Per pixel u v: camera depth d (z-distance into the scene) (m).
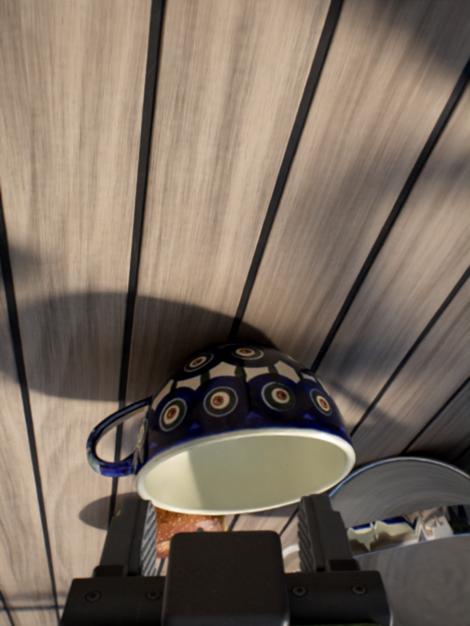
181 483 0.383
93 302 0.319
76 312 0.323
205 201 0.272
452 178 0.279
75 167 0.250
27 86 0.220
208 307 0.333
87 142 0.241
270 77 0.228
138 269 0.304
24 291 0.306
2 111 0.226
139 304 0.324
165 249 0.293
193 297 0.325
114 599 0.208
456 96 0.246
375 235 0.304
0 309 0.314
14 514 0.530
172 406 0.324
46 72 0.216
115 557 0.236
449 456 0.543
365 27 0.217
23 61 0.212
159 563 0.693
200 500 0.385
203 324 0.345
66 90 0.223
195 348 0.362
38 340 0.339
